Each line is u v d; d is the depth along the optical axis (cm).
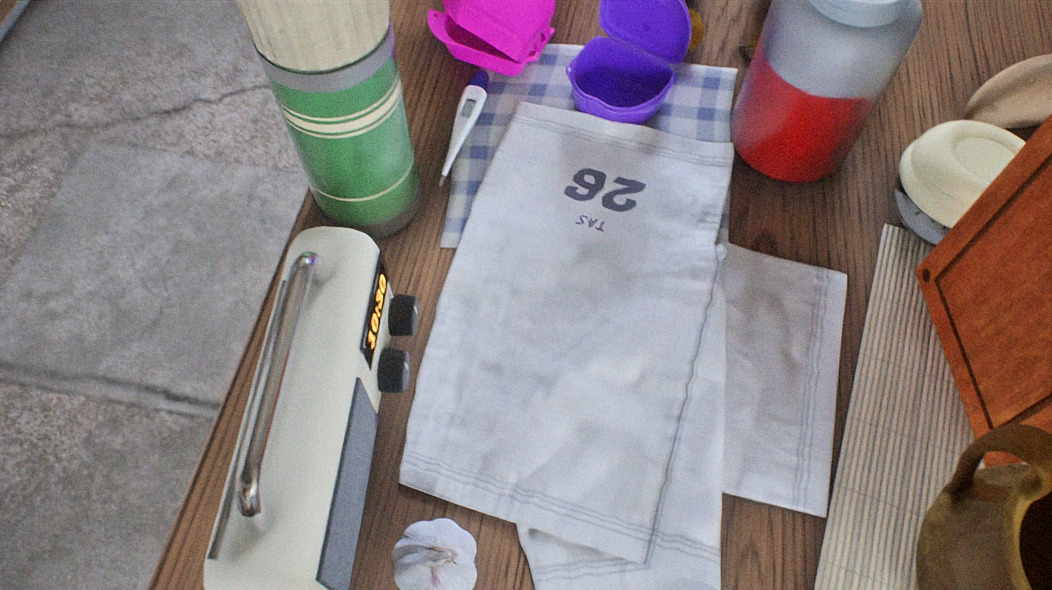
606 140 63.3
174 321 133.6
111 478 120.4
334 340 42.5
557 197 60.8
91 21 168.2
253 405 39.7
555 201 60.6
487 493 49.6
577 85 65.7
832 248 59.1
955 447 51.0
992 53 69.2
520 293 56.7
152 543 115.8
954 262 53.0
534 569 47.5
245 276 138.1
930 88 67.1
